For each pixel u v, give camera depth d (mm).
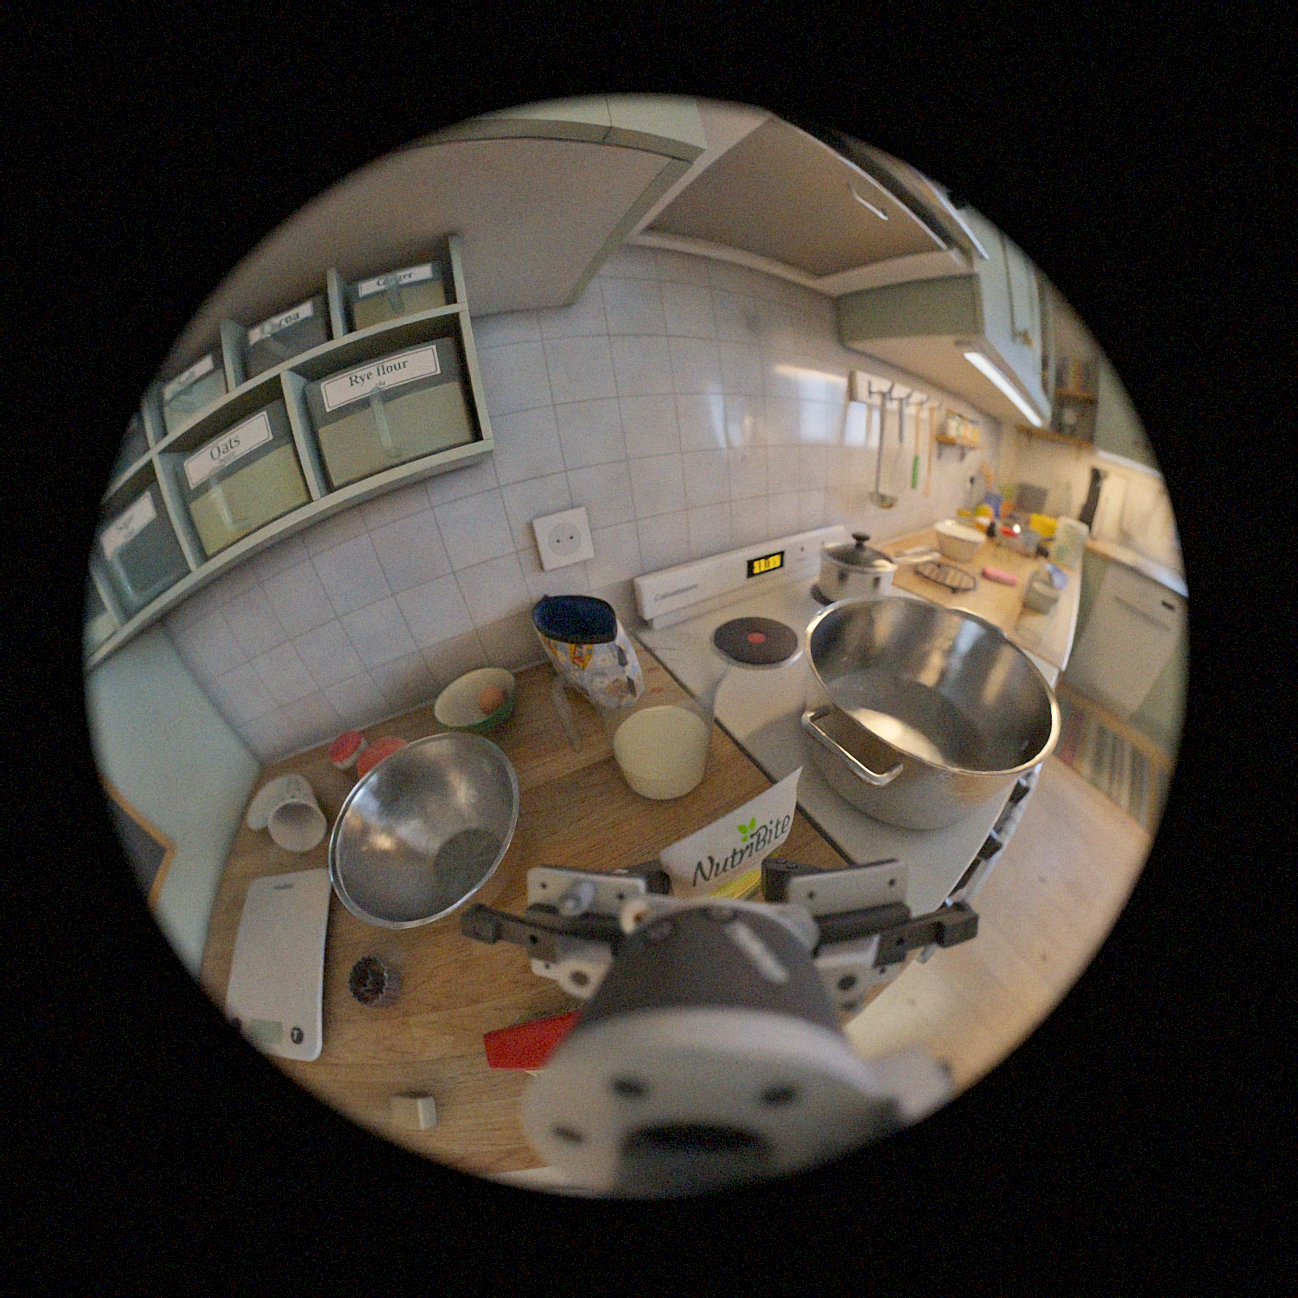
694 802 331
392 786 295
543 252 196
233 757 341
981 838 209
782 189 167
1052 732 161
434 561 438
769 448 578
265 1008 99
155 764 174
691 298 384
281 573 331
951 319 288
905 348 449
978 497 1171
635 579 576
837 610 380
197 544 153
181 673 264
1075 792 707
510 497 445
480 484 418
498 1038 122
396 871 251
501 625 529
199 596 264
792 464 618
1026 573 642
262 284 74
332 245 84
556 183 105
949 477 943
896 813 237
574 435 439
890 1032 426
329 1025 121
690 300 385
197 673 293
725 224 259
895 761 211
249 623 327
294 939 173
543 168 87
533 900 102
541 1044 121
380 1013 148
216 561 162
